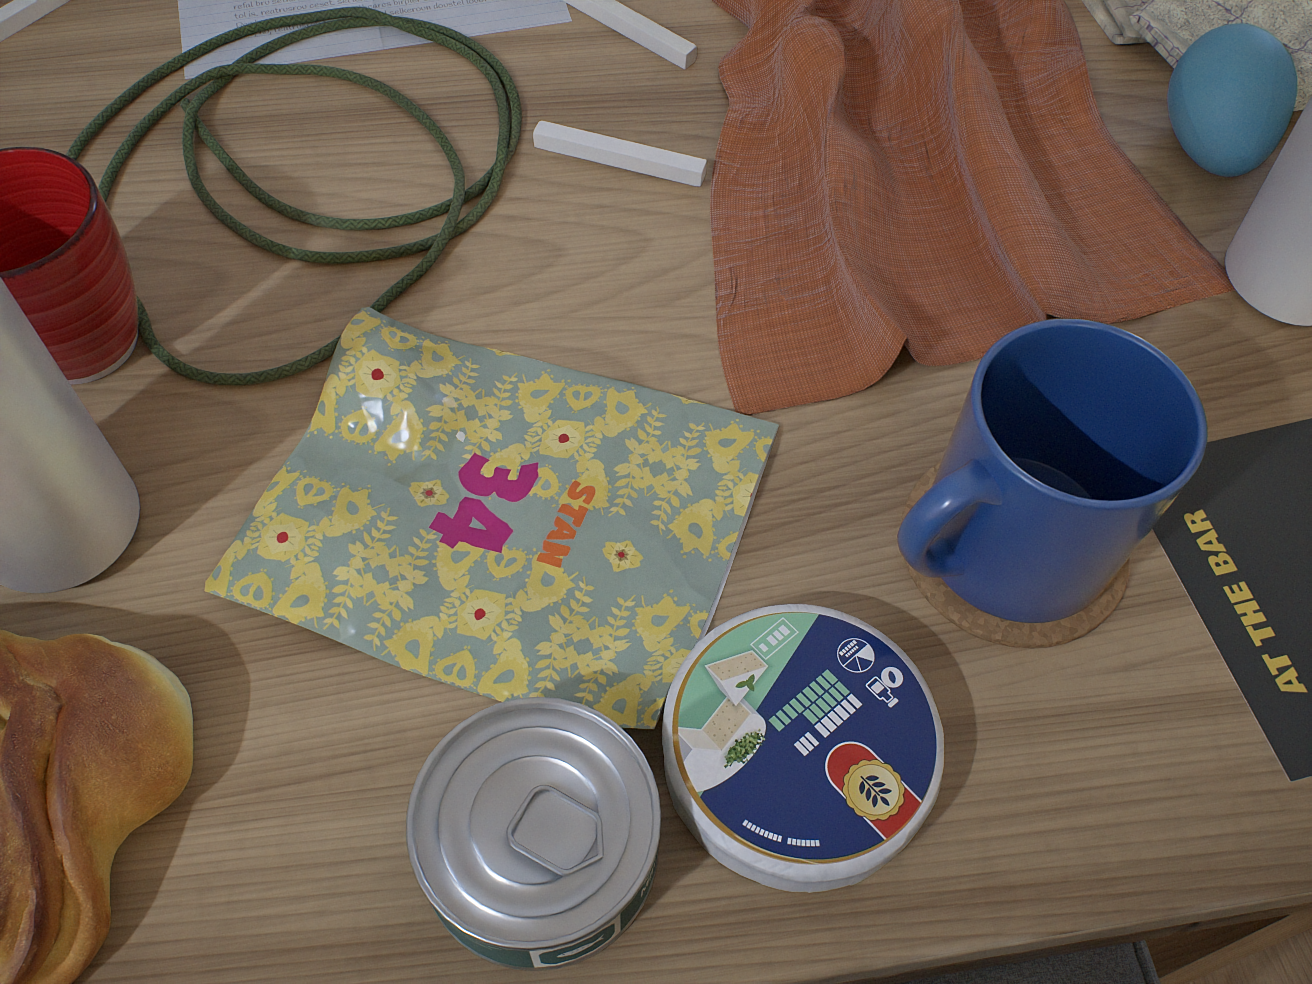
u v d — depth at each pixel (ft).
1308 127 1.698
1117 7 2.250
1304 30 2.180
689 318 1.894
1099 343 1.500
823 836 1.402
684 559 1.667
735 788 1.428
